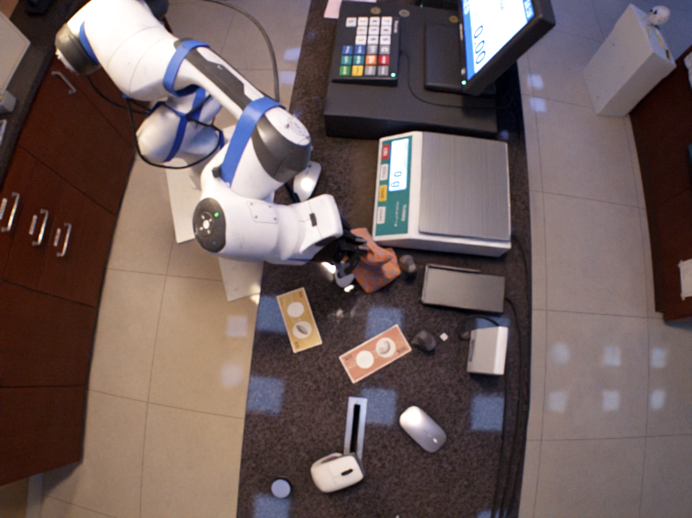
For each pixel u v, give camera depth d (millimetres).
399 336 933
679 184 1687
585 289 1869
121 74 505
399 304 952
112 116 1710
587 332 1820
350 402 899
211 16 2276
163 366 1790
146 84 511
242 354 1806
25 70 1145
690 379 1753
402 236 907
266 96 568
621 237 1932
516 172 1031
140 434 1715
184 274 1891
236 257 534
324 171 1030
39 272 1345
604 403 1740
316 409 897
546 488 1654
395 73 939
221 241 504
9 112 1097
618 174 2018
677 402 1728
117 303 1858
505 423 880
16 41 1117
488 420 889
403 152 958
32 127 1197
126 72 502
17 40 1120
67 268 1526
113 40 483
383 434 884
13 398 1198
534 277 1884
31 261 1294
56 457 1431
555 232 1937
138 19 491
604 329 1823
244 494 851
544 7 612
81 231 1603
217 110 918
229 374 1785
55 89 1276
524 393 902
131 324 1834
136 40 488
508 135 1057
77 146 1490
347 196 1014
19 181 1180
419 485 856
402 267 920
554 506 1632
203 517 1630
